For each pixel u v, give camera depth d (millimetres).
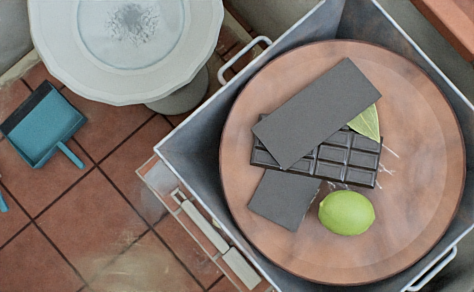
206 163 640
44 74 1496
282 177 569
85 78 880
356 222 515
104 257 1457
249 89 577
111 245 1459
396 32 577
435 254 558
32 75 1495
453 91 570
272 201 567
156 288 1451
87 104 1490
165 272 1454
